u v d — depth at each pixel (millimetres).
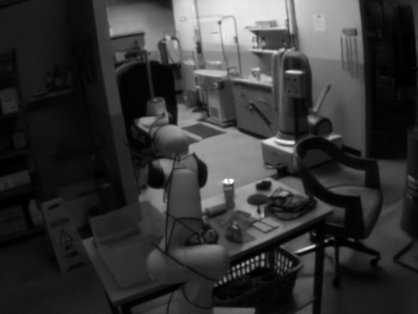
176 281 1129
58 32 3746
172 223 1167
